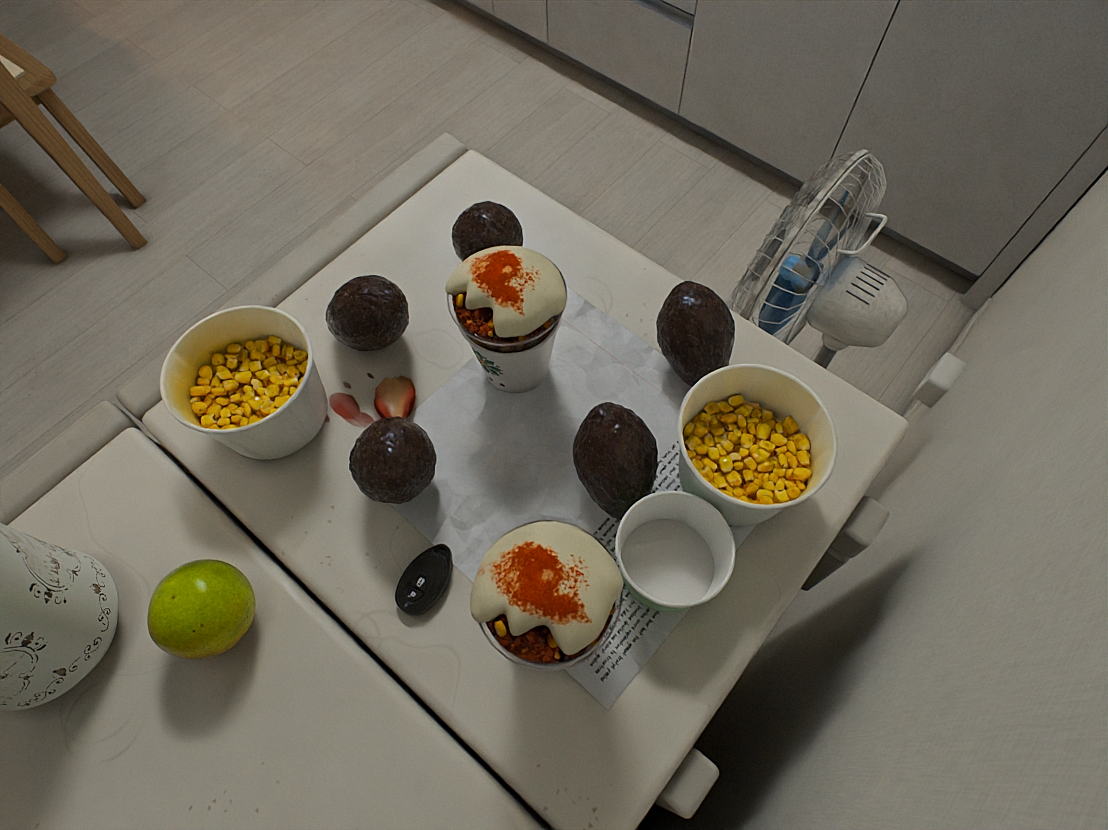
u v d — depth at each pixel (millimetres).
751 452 571
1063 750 271
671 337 604
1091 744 258
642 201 2008
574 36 2073
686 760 521
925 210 1711
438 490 603
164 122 2189
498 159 2093
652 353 663
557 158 2091
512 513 593
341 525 591
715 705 525
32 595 457
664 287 699
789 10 1581
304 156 2112
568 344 669
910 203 1724
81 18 2433
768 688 923
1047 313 925
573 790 499
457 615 556
